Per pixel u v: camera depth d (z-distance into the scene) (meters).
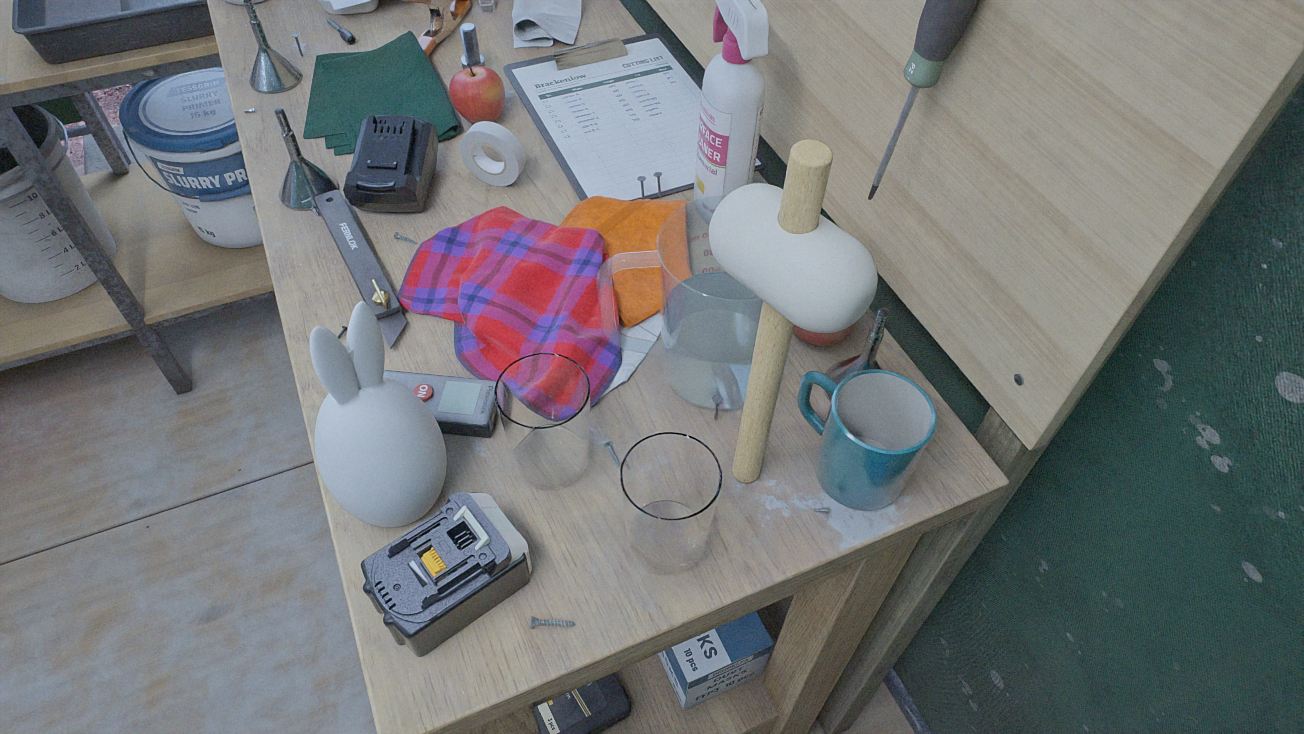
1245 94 0.448
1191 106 0.477
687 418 0.772
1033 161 0.597
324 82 1.082
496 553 0.619
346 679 1.481
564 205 0.951
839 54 0.771
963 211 0.681
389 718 0.602
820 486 0.730
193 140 1.570
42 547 1.622
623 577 0.673
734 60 0.792
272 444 1.781
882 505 0.708
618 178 0.976
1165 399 0.720
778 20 0.849
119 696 1.454
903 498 0.724
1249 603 0.706
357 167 0.916
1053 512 0.899
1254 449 0.658
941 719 1.272
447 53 1.139
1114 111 0.524
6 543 1.626
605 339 0.799
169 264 1.772
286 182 0.928
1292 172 0.566
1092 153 0.549
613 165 0.991
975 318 0.709
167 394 1.855
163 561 1.610
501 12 1.208
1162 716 0.840
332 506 0.707
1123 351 0.746
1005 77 0.597
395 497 0.639
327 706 1.451
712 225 0.540
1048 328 0.634
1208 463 0.700
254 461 1.754
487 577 0.621
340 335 0.819
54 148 1.569
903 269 0.782
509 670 0.625
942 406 0.787
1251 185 0.594
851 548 0.695
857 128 0.781
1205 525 0.722
